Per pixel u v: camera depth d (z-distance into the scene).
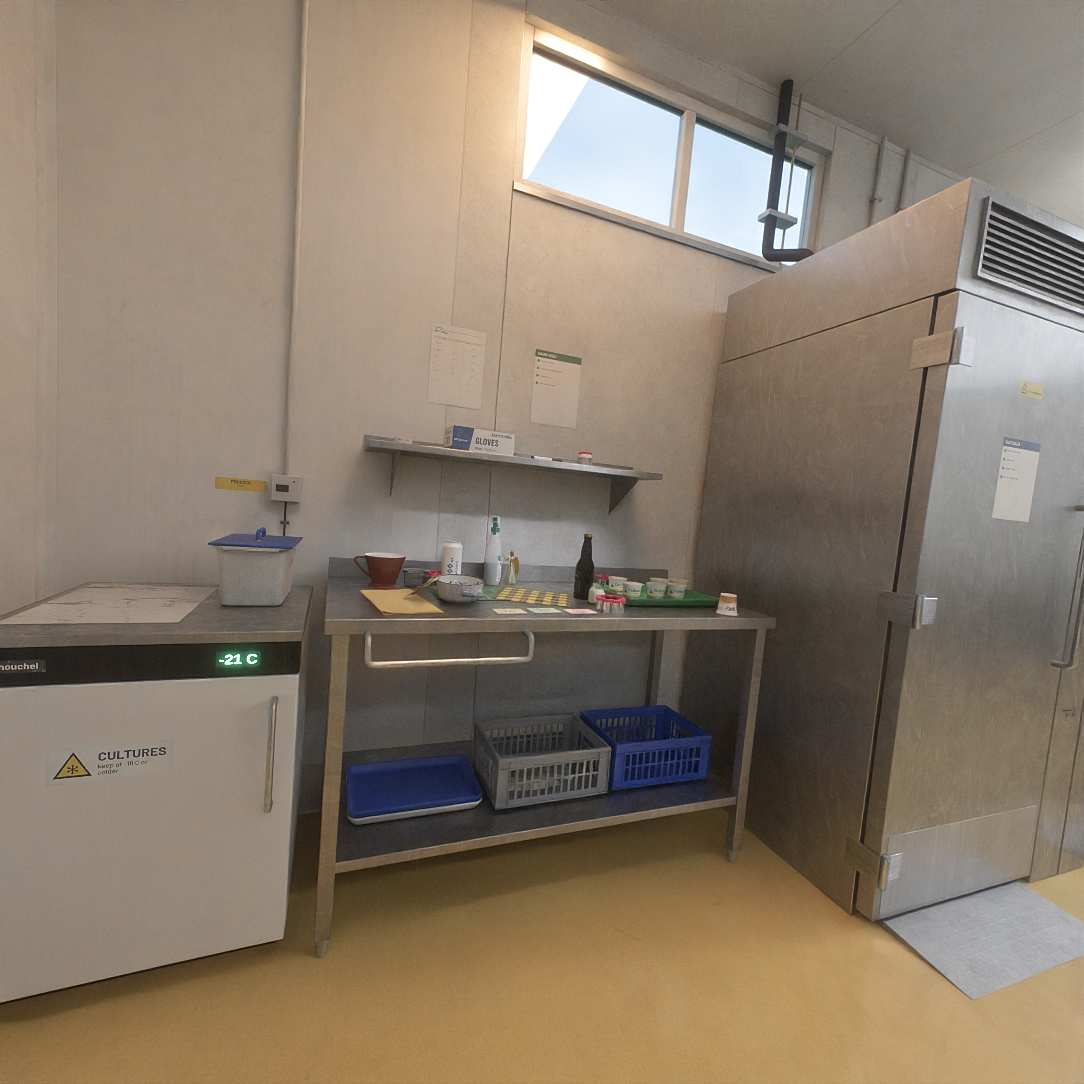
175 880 1.233
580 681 2.376
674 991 1.368
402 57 1.859
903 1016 1.362
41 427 1.589
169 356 1.697
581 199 2.191
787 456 2.005
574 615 1.562
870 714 1.654
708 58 2.289
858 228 2.706
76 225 1.585
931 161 2.830
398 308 1.934
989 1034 1.339
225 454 1.780
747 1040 1.261
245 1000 1.255
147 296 1.662
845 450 1.780
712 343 2.453
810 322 1.941
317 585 1.927
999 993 1.461
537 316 2.130
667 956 1.472
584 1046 1.212
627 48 2.157
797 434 1.967
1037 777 1.888
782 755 1.958
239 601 1.461
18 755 1.104
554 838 1.940
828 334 1.866
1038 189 2.995
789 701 1.940
